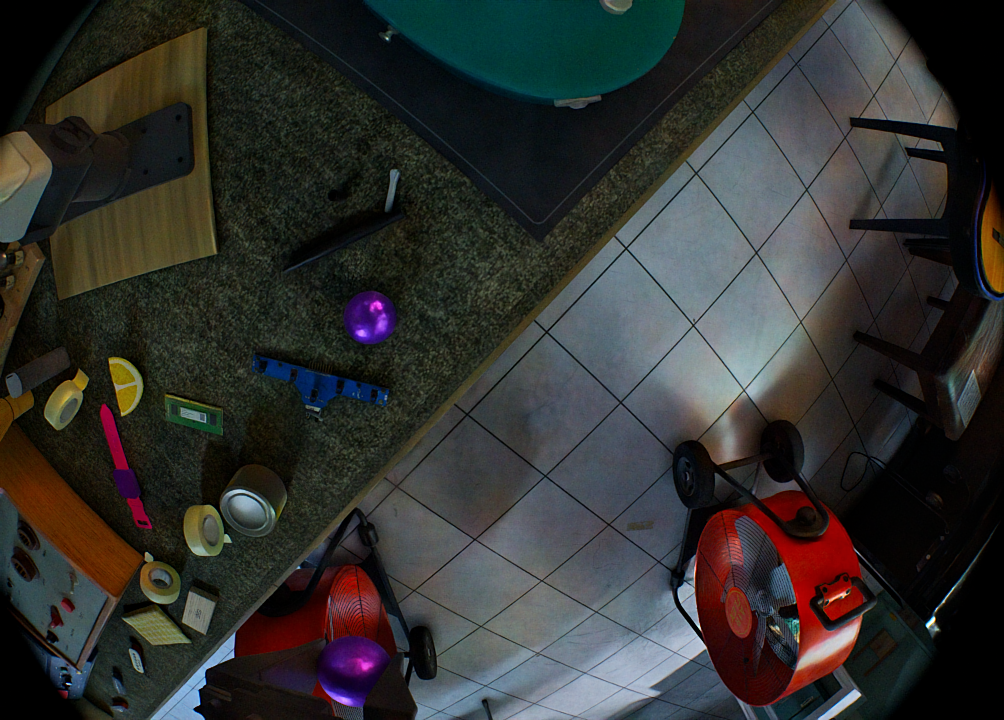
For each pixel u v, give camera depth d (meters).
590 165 0.373
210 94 0.323
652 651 1.741
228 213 0.360
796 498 1.111
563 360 1.283
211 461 0.429
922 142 1.138
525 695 1.759
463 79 0.335
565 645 1.656
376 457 0.442
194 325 0.386
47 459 0.410
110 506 0.437
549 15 0.285
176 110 0.306
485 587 1.510
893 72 1.044
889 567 1.274
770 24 0.335
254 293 0.384
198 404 0.408
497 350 0.424
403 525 1.402
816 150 1.143
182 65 0.301
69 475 0.420
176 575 0.461
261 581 0.481
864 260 1.271
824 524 0.932
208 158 0.339
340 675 0.194
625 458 1.397
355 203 0.370
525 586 1.524
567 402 1.321
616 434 1.368
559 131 0.363
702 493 1.219
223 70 0.317
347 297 0.394
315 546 0.474
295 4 0.302
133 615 0.483
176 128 0.312
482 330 0.413
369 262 0.387
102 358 0.384
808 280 1.275
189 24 0.294
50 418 0.341
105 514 0.440
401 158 0.362
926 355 1.006
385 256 0.386
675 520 1.498
